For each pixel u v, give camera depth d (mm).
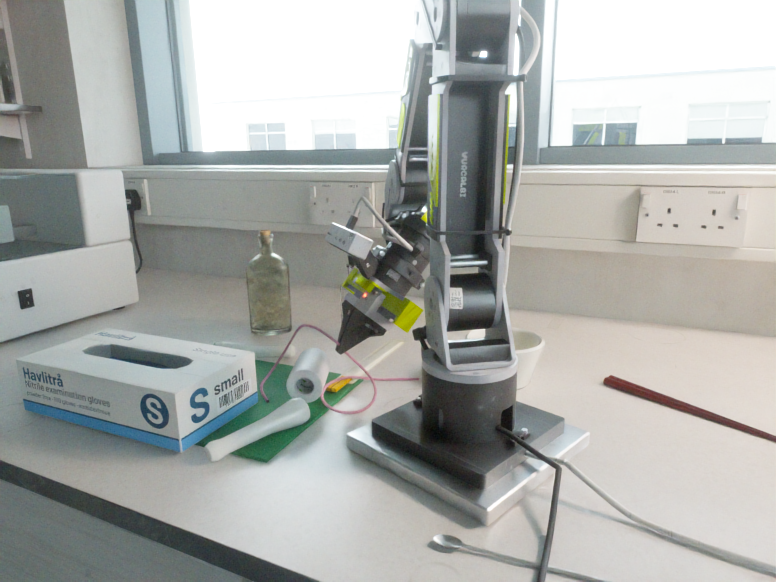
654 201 858
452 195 542
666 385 711
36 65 1505
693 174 835
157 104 1639
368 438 558
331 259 1226
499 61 484
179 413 550
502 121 501
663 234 862
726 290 903
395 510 472
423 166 684
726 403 659
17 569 708
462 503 464
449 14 454
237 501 487
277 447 566
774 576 394
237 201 1231
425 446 513
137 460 555
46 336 937
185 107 1735
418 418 567
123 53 1573
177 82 1719
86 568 633
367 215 1084
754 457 545
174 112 1698
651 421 619
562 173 916
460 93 517
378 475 523
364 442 551
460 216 550
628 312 977
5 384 743
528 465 507
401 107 622
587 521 455
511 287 1060
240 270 1349
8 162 1654
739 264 886
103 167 1483
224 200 1246
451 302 522
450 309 522
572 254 997
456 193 542
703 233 838
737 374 742
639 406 655
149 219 1363
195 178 1268
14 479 555
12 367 802
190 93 1805
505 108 498
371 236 1101
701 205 831
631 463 537
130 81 1601
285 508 477
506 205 970
